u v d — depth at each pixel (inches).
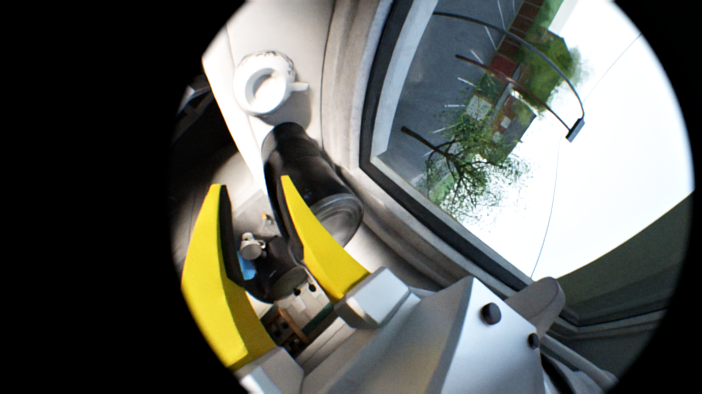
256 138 3.14
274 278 8.67
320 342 8.02
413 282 9.75
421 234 8.39
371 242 10.60
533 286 2.28
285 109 4.07
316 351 6.59
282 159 3.40
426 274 9.99
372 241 10.68
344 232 5.46
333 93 5.25
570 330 5.02
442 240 8.59
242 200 6.66
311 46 2.57
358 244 10.06
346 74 4.57
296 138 4.43
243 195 6.99
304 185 3.34
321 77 4.77
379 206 9.11
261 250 8.39
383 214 9.40
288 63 1.98
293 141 4.17
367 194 9.26
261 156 3.83
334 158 8.89
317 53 3.22
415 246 9.35
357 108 6.06
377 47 3.73
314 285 20.35
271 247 10.88
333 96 5.41
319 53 3.32
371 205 9.80
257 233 8.87
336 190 4.09
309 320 14.37
